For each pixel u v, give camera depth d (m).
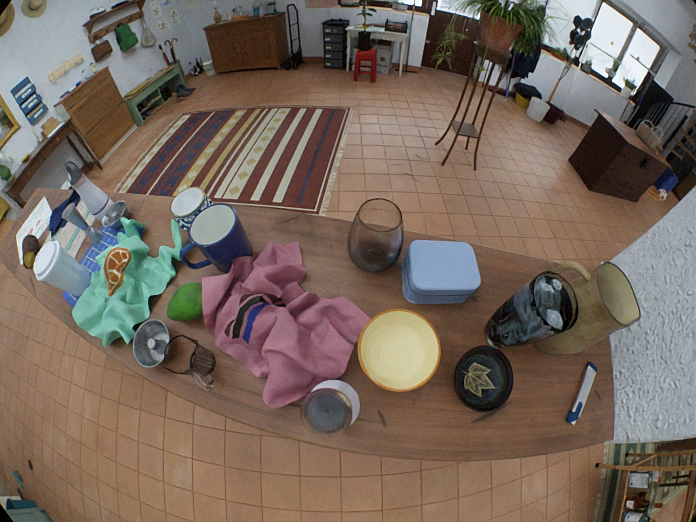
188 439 0.984
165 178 1.946
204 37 2.986
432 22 2.760
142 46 2.159
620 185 1.955
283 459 0.991
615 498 0.645
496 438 0.284
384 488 0.930
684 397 0.136
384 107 2.553
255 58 3.068
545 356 0.343
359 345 0.309
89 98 1.621
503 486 0.885
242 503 0.845
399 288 0.405
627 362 0.288
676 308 0.201
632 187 1.939
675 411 0.143
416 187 1.898
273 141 2.170
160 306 0.371
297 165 1.989
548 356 0.343
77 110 1.527
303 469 0.972
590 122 2.918
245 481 0.911
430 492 0.909
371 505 0.882
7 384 0.766
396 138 2.231
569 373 0.324
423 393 0.324
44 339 1.092
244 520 0.792
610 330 0.216
